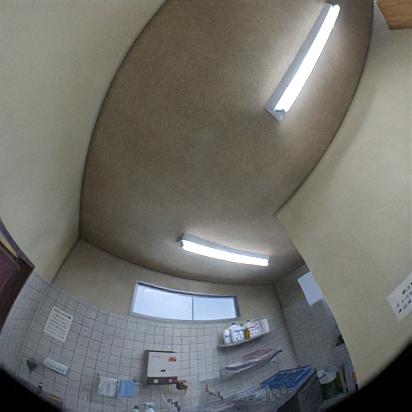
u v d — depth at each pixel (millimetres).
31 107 221
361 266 230
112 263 1154
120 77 595
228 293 1496
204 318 1059
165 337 660
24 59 114
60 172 532
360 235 327
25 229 298
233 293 1522
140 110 675
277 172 847
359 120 536
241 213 980
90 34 267
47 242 504
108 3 214
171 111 685
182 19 480
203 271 1390
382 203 269
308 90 623
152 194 887
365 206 368
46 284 447
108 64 481
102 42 347
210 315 1123
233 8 443
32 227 353
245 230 1070
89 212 970
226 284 1646
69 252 913
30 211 336
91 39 289
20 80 137
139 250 1177
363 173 444
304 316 935
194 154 783
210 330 874
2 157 158
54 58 208
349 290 206
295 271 1761
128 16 342
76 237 1054
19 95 157
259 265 1432
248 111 690
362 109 512
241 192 899
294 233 748
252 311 1268
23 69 129
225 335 764
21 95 164
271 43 524
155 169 814
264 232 1106
